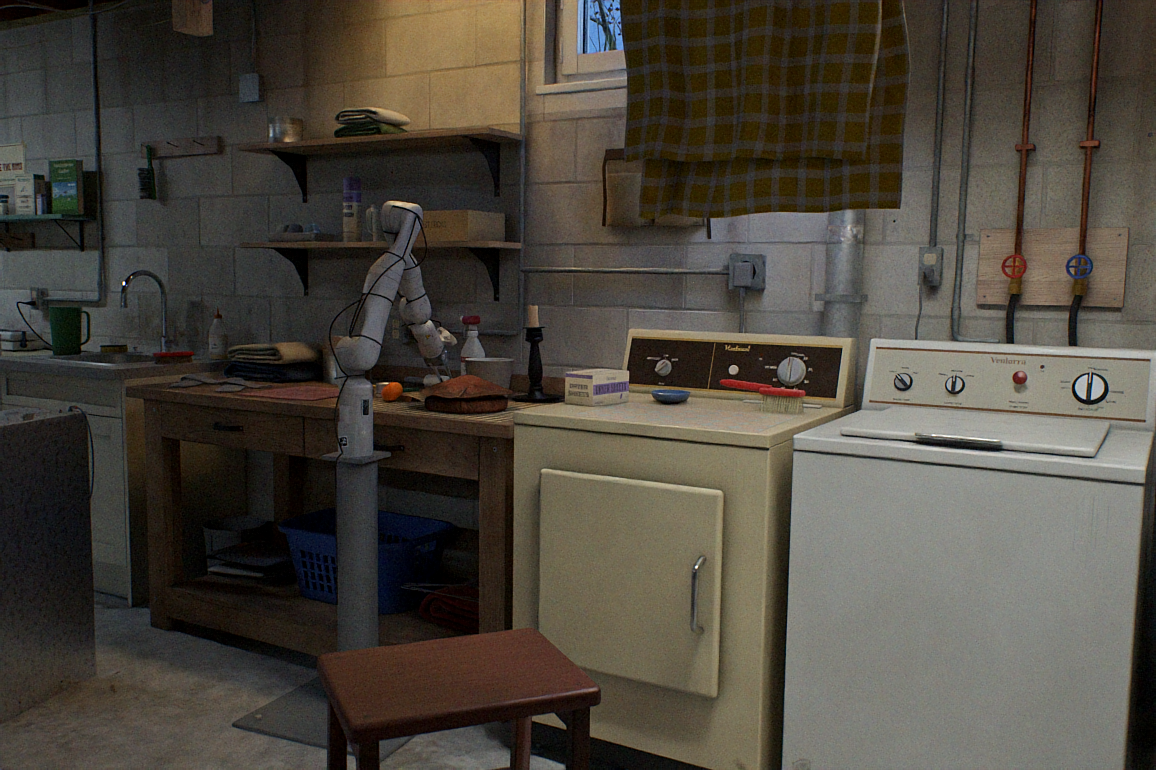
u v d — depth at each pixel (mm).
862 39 1273
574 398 2775
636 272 3285
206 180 4294
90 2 4539
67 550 3088
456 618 3215
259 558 3768
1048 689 2068
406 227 2926
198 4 1877
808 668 2320
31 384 4097
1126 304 2627
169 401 3459
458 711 1328
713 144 1390
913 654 2198
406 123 3658
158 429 3562
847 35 1275
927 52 2815
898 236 2894
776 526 2373
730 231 3145
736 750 2400
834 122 1292
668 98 1396
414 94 3709
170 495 3605
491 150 3515
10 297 5063
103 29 4540
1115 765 2018
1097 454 2089
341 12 3848
